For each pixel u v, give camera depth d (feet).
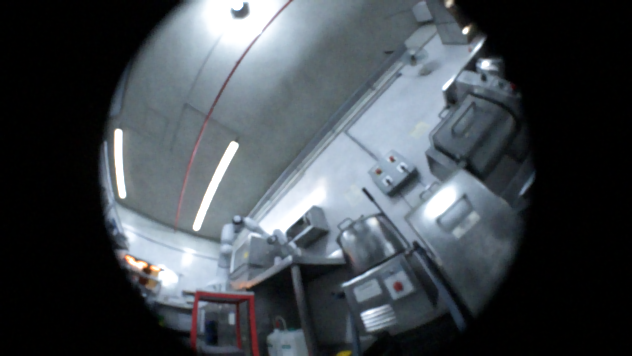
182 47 4.536
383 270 1.822
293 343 1.916
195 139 7.891
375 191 4.638
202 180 9.830
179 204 9.609
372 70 8.279
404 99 5.350
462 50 3.568
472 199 1.152
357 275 2.220
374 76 7.028
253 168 10.574
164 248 9.515
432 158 2.422
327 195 6.348
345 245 2.570
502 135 1.295
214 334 5.022
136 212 8.917
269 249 5.251
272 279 3.487
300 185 8.521
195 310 1.409
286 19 5.427
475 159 1.565
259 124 8.725
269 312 3.258
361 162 5.729
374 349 2.070
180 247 10.994
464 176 1.315
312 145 8.832
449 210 1.232
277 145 9.993
